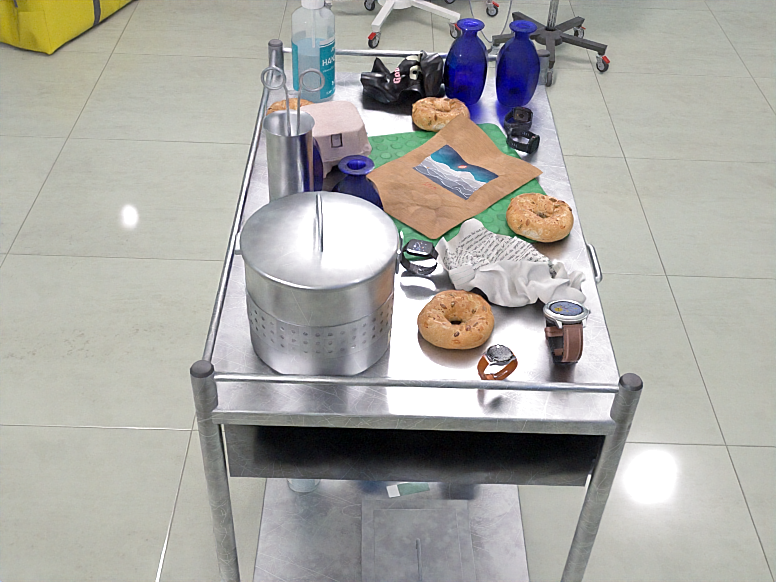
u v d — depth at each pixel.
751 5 3.961
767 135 3.118
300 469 1.040
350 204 0.990
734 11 3.906
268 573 1.498
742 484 1.977
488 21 3.729
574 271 1.124
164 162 2.844
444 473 1.044
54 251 2.489
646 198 2.798
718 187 2.861
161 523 1.843
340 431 0.997
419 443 1.010
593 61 3.492
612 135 3.077
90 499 1.880
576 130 3.092
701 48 3.616
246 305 1.069
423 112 1.367
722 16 3.860
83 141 2.917
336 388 0.974
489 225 1.202
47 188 2.712
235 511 1.872
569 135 3.066
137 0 3.747
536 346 1.036
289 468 1.039
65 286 2.381
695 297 2.449
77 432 2.013
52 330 2.255
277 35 3.553
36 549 1.787
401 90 1.451
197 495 1.899
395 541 1.495
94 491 1.896
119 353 2.204
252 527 1.845
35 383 2.119
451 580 1.445
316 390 0.971
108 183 2.745
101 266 2.449
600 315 1.081
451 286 1.110
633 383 0.922
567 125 3.115
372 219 0.970
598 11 3.849
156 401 2.092
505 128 1.394
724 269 2.546
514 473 1.044
